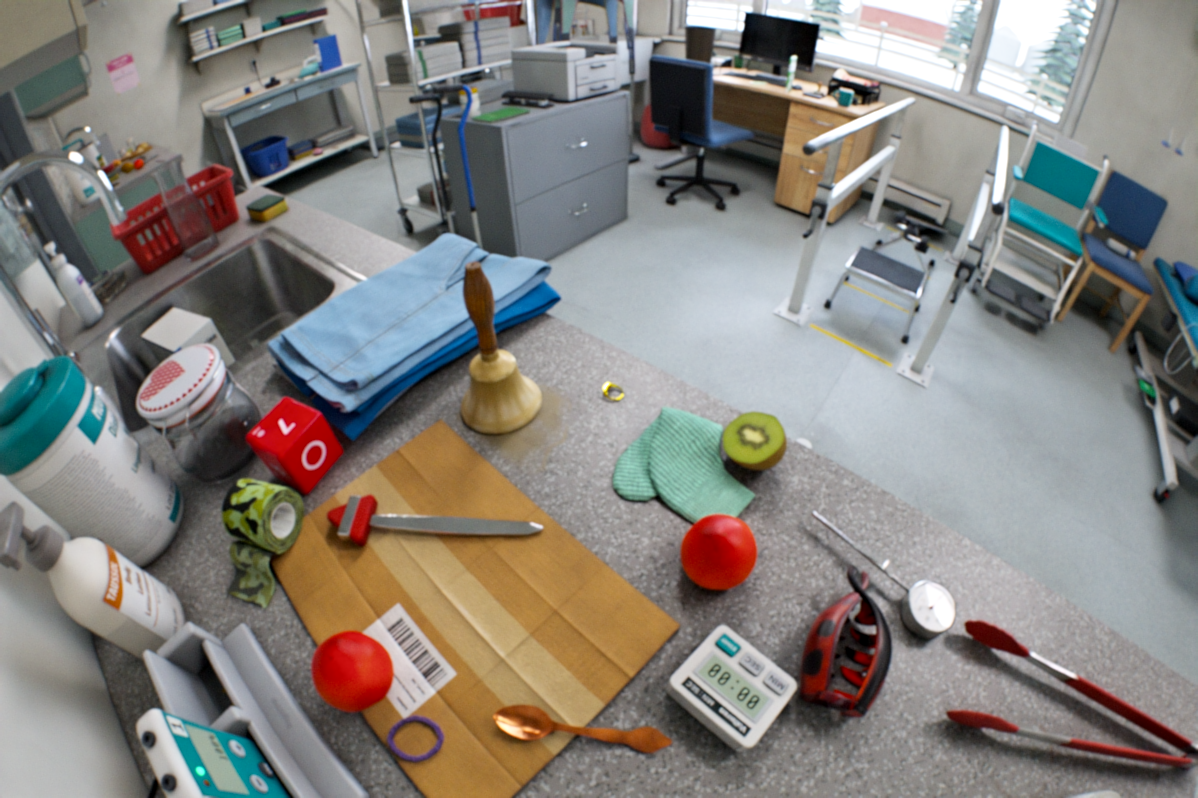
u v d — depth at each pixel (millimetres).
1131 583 1188
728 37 2945
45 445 232
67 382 251
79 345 610
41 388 238
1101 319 2315
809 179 2627
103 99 1998
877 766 270
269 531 344
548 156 2008
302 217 846
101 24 1647
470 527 386
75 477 262
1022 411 1740
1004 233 2588
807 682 293
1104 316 2345
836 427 1672
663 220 2703
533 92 1936
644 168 3299
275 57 2939
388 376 455
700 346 1949
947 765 263
